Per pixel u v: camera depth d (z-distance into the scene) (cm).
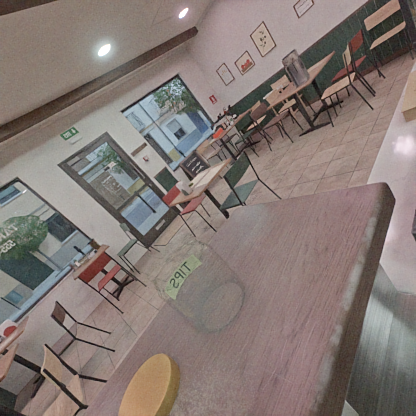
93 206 429.0
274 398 19.3
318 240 29.5
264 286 29.5
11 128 323.5
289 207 39.7
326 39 416.5
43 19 223.5
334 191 34.9
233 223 49.1
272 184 325.3
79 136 425.0
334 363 18.9
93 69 363.8
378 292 35.7
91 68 357.0
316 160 294.1
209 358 26.5
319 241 29.2
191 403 23.8
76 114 430.3
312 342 20.6
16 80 265.5
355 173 222.0
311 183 260.1
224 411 21.1
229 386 22.5
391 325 36.7
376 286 35.5
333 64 435.9
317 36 421.5
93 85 389.9
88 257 363.1
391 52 382.9
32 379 352.7
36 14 214.1
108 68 396.9
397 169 61.5
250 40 488.8
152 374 28.4
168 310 39.8
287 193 278.4
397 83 311.4
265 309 26.7
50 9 220.0
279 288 27.7
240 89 582.1
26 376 354.5
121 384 33.1
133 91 497.6
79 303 400.1
